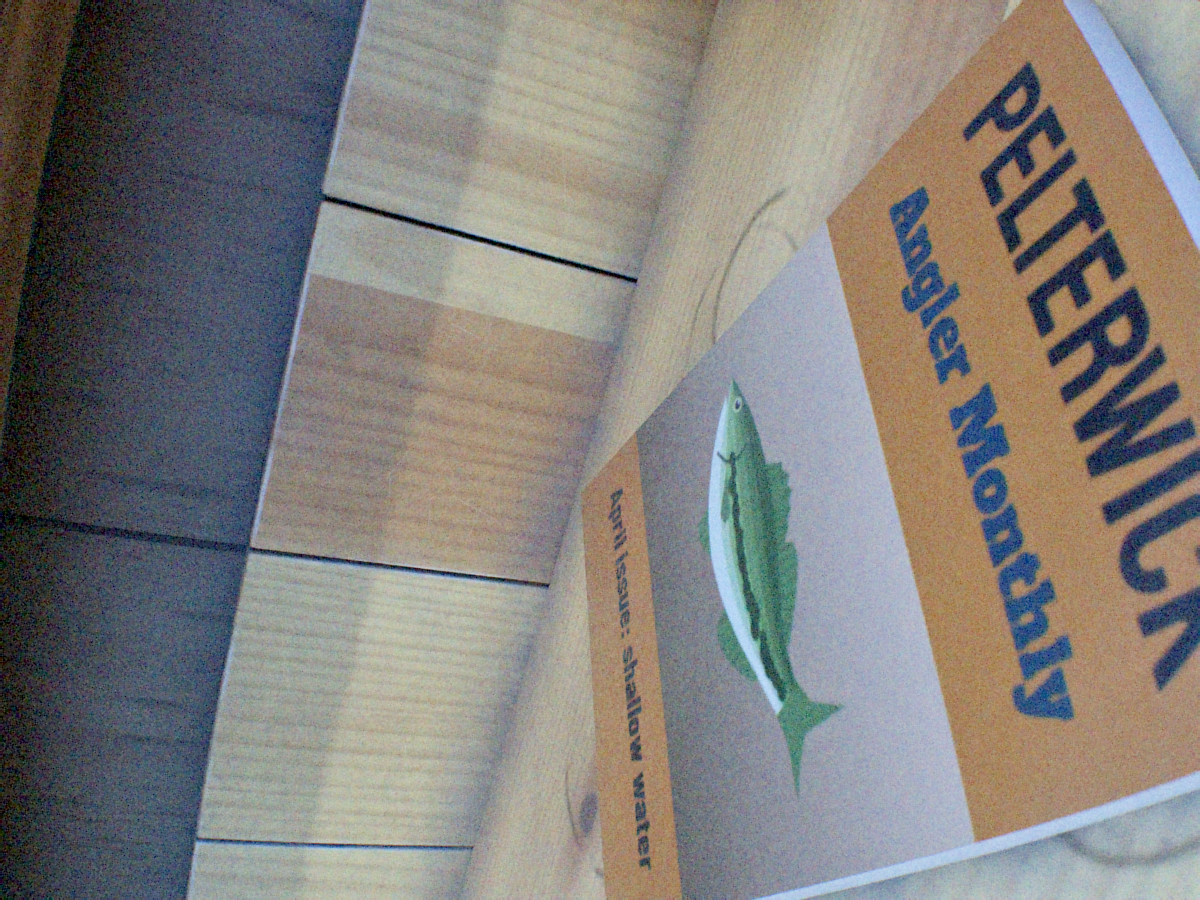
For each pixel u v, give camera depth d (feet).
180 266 1.054
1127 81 0.524
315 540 1.158
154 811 1.253
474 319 1.134
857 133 0.810
